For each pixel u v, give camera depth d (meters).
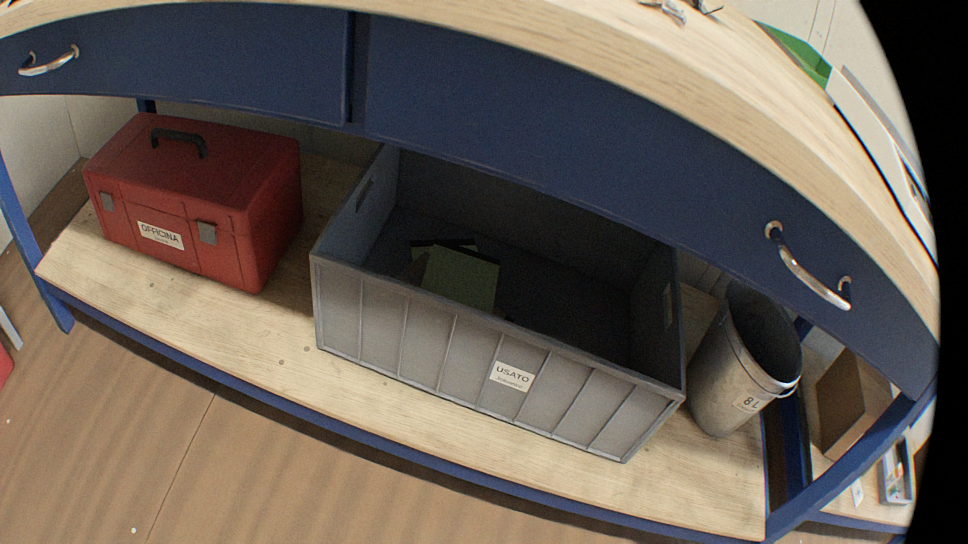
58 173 1.453
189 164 0.829
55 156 1.403
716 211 0.324
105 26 0.370
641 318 0.879
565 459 0.776
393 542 0.912
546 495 0.784
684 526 0.717
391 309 0.716
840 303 0.267
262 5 0.331
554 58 0.250
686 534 0.755
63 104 1.345
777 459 1.055
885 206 0.210
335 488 0.966
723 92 0.214
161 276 0.921
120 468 0.916
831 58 0.512
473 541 0.924
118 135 0.889
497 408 0.793
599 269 0.990
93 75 0.424
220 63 0.383
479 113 0.352
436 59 0.330
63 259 0.925
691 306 1.018
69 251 0.940
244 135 0.890
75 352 1.065
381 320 0.742
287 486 0.956
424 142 0.387
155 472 0.928
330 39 0.342
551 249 1.007
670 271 0.771
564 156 0.352
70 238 0.965
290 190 0.917
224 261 0.866
